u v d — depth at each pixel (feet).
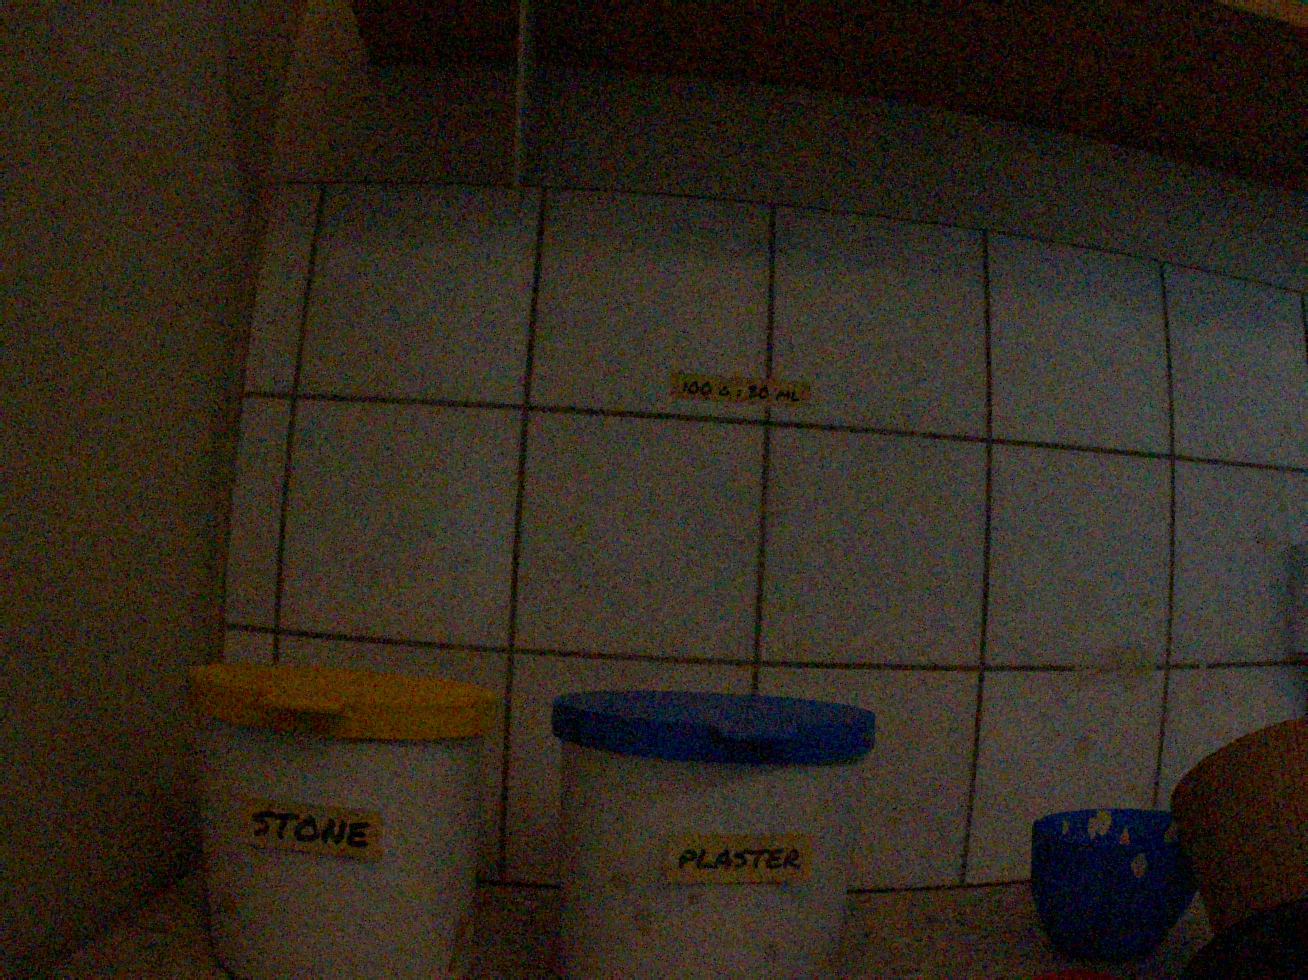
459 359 2.060
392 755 1.261
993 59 1.979
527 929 1.677
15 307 1.112
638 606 2.036
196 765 1.890
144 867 1.571
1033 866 1.586
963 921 1.768
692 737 1.248
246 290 2.083
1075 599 2.103
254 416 2.018
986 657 2.076
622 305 2.095
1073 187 2.257
